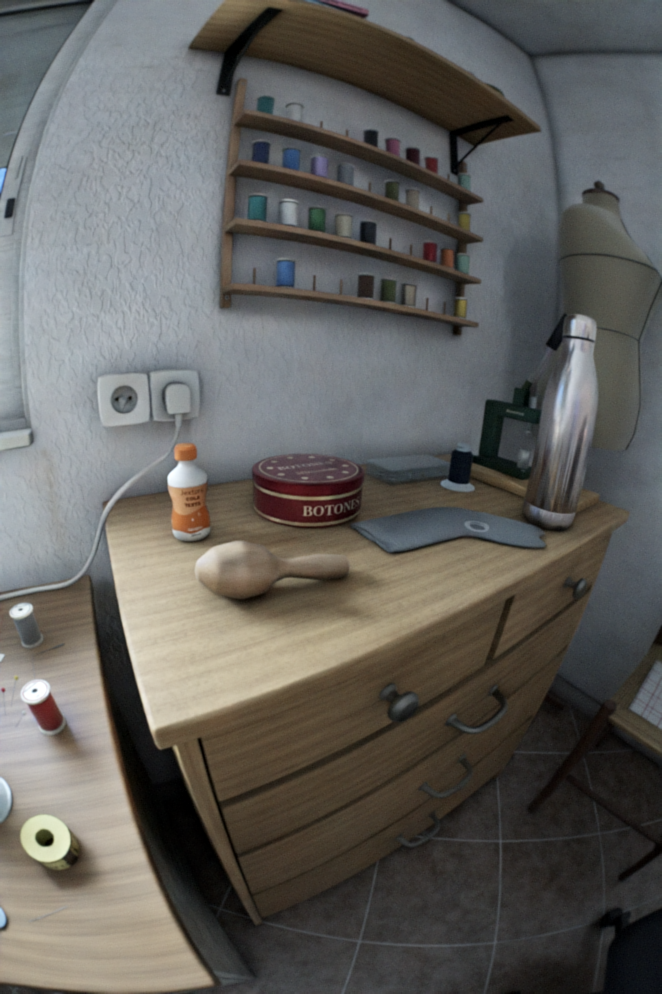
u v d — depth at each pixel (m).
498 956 0.393
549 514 0.493
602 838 0.642
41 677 0.349
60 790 0.234
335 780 0.376
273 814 0.342
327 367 0.687
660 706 0.597
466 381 0.889
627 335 0.643
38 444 0.481
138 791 0.454
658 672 0.694
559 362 0.447
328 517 0.487
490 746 0.676
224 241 0.502
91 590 0.519
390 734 0.396
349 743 0.357
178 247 0.485
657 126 0.402
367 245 0.572
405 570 0.400
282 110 0.455
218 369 0.588
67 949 0.095
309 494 0.471
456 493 0.638
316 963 0.447
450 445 0.932
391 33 0.287
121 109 0.337
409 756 0.455
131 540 0.434
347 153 0.525
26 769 0.242
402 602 0.347
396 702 0.325
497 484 0.677
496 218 0.768
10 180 0.341
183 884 0.410
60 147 0.324
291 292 0.541
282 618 0.320
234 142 0.438
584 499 0.589
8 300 0.431
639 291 0.574
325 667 0.269
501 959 0.380
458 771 0.626
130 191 0.414
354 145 0.493
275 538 0.459
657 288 0.579
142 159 0.399
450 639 0.382
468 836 0.758
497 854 0.691
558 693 1.197
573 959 0.279
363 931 0.532
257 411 0.648
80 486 0.534
